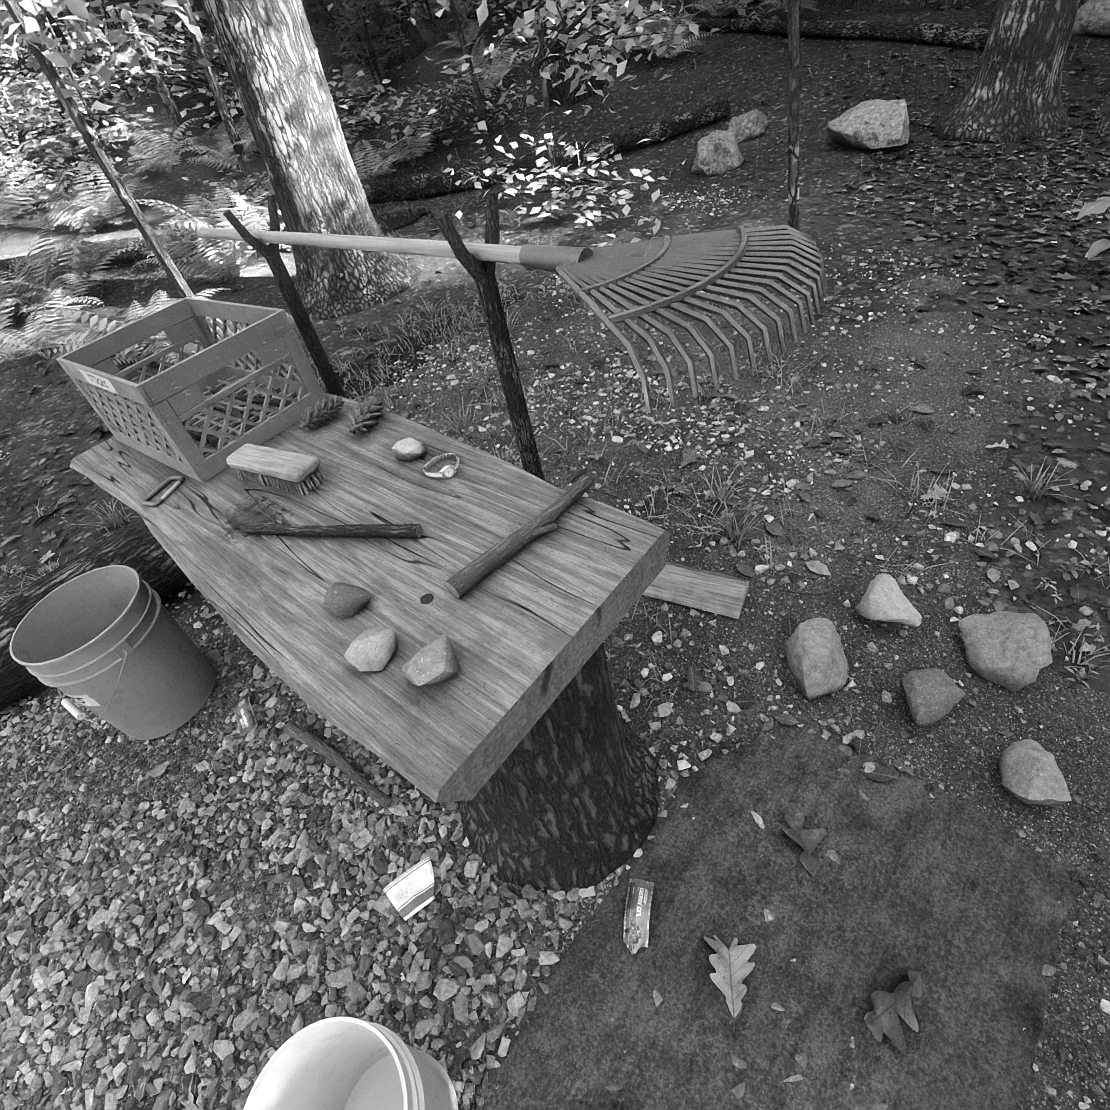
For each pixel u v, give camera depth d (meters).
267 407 1.202
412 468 0.960
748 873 1.027
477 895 1.077
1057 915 0.907
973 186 3.643
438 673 0.607
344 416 1.137
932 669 1.218
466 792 0.588
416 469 0.956
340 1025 0.755
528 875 1.061
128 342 1.188
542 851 1.025
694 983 0.921
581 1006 0.921
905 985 0.858
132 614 1.286
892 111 4.233
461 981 0.973
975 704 1.192
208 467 1.035
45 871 1.223
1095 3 4.784
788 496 1.731
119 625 1.255
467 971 0.990
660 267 0.705
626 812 1.069
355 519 0.881
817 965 0.911
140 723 1.391
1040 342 2.157
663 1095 0.825
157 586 1.756
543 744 0.825
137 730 1.407
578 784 0.936
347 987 0.997
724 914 0.986
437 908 1.071
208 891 1.146
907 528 1.570
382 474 0.961
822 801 1.096
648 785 1.141
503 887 1.075
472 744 0.576
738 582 1.419
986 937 0.897
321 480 0.976
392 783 1.268
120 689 1.305
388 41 8.087
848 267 2.956
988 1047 0.800
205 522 0.942
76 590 1.400
